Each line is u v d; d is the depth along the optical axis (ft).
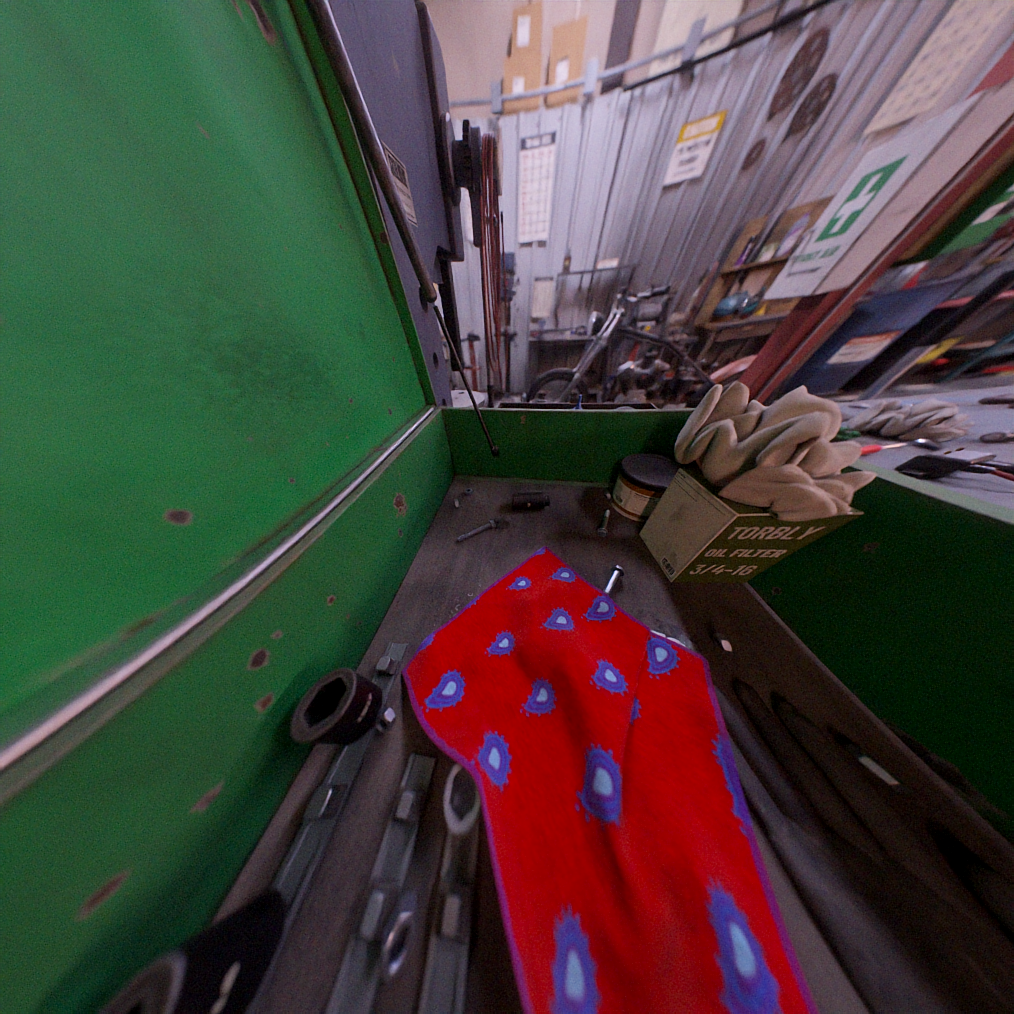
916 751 0.828
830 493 0.781
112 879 0.504
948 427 2.621
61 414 0.475
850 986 0.613
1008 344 11.081
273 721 0.663
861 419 2.873
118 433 0.510
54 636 0.478
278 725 0.677
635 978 0.561
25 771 0.418
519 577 1.180
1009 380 10.925
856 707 0.877
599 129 9.207
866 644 0.873
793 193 9.809
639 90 8.854
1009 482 2.209
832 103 9.023
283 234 0.792
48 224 0.497
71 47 0.560
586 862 0.637
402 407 1.322
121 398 0.515
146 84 0.622
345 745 0.728
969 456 2.188
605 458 1.664
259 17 0.850
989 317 10.196
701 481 0.998
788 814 0.705
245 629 0.567
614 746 0.696
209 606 0.548
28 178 0.495
